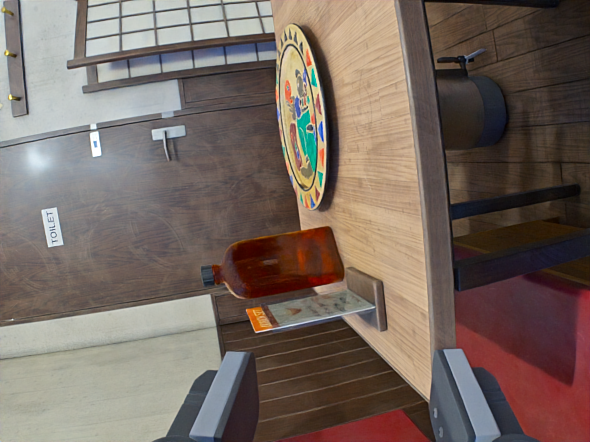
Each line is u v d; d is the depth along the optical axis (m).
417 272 0.447
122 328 1.909
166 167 1.877
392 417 1.030
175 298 1.945
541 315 0.635
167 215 1.900
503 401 0.093
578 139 0.987
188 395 0.104
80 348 1.905
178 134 1.867
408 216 0.448
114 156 1.825
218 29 1.636
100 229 1.845
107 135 1.809
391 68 0.426
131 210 1.865
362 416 1.153
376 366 1.426
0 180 1.726
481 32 1.274
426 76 0.400
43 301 1.821
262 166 1.962
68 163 1.786
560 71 0.998
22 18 1.664
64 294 1.839
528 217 1.229
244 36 1.623
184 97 1.854
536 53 1.067
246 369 0.109
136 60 1.764
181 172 1.893
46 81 1.724
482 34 1.272
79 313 1.861
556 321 0.602
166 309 1.942
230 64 1.838
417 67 0.398
